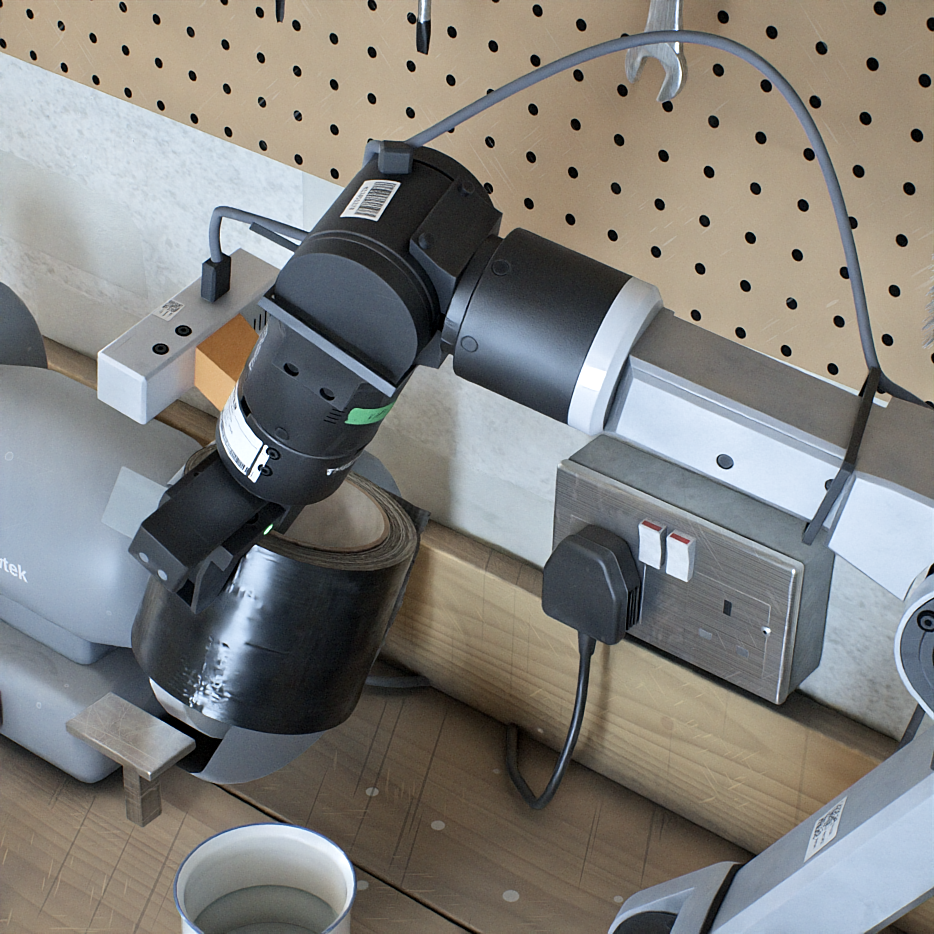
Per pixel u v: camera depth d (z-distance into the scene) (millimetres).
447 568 1330
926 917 1215
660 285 1146
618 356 820
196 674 1036
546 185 1164
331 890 1169
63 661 1308
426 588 1349
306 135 1254
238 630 1023
